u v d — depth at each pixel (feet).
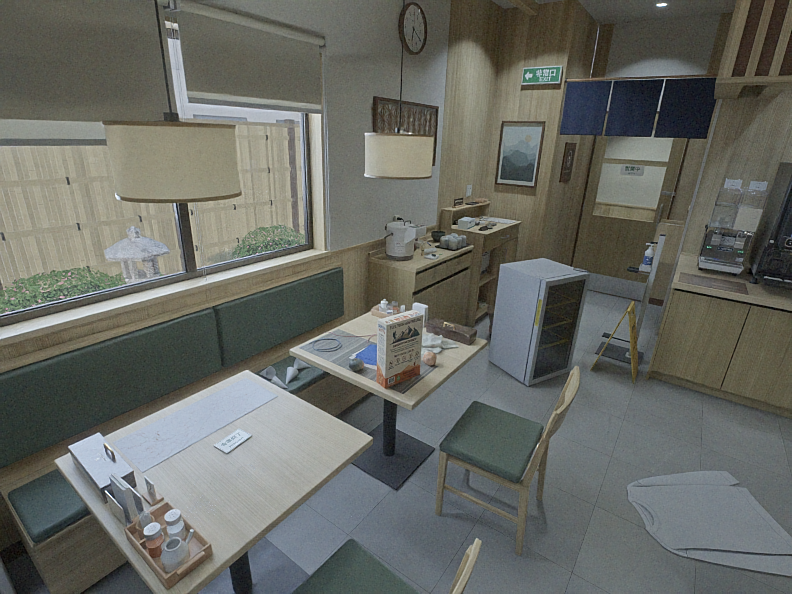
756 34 7.806
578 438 8.553
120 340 5.949
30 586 5.352
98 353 5.739
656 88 11.692
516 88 13.805
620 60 14.533
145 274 12.144
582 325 13.971
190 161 3.154
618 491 7.247
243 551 3.553
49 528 4.608
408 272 9.991
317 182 8.827
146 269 11.885
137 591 5.373
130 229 11.563
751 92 10.439
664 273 15.548
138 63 5.482
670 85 11.490
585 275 9.929
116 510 3.675
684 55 13.461
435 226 13.039
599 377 10.849
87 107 5.141
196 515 3.806
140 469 4.295
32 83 4.661
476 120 13.629
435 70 11.111
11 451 5.155
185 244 7.014
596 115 12.757
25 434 5.240
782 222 8.617
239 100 6.766
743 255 10.092
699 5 12.092
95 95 5.178
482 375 10.774
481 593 5.522
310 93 7.888
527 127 13.914
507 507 6.870
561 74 12.847
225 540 3.580
